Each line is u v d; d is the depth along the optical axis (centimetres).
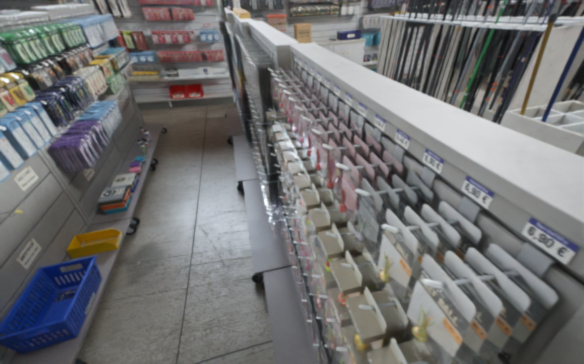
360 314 40.0
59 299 164.0
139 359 148.2
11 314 141.1
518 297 24.9
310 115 62.2
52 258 173.4
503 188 27.3
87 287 157.2
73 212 199.3
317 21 482.9
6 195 152.0
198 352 148.6
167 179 290.1
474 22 240.3
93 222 217.6
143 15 428.2
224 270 190.1
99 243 187.6
